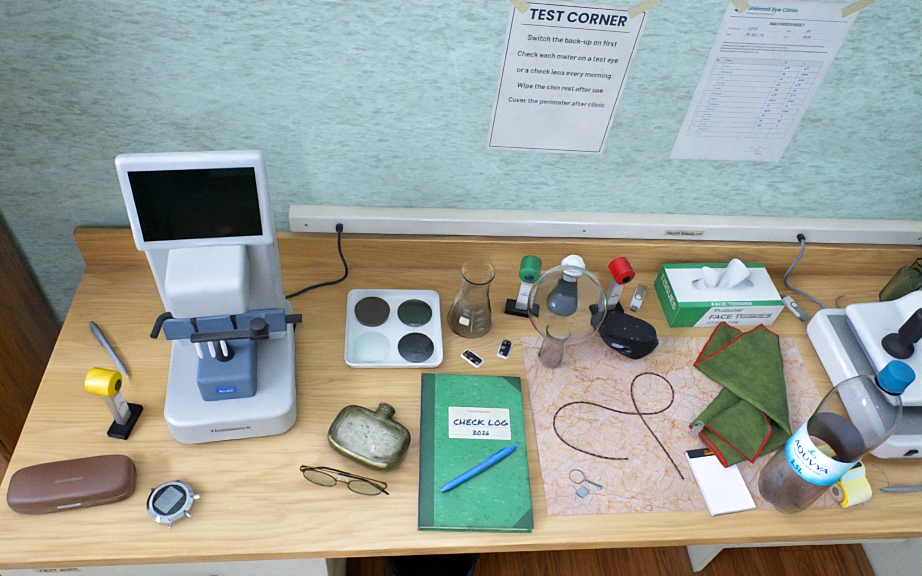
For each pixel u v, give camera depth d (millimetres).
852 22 1056
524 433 1114
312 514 1012
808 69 1113
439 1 986
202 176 872
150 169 856
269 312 1049
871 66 1118
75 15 963
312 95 1086
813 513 1092
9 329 1241
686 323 1312
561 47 1053
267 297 1042
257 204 908
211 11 973
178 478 1028
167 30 989
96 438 1057
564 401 1182
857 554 1860
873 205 1360
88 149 1132
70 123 1093
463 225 1276
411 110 1120
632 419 1171
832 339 1255
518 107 1129
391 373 1186
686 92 1131
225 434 1049
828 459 956
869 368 1217
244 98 1081
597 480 1091
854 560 1848
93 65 1021
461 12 1000
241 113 1101
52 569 989
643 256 1369
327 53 1034
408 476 1066
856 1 1031
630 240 1348
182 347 1097
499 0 991
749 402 1195
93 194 1203
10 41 985
